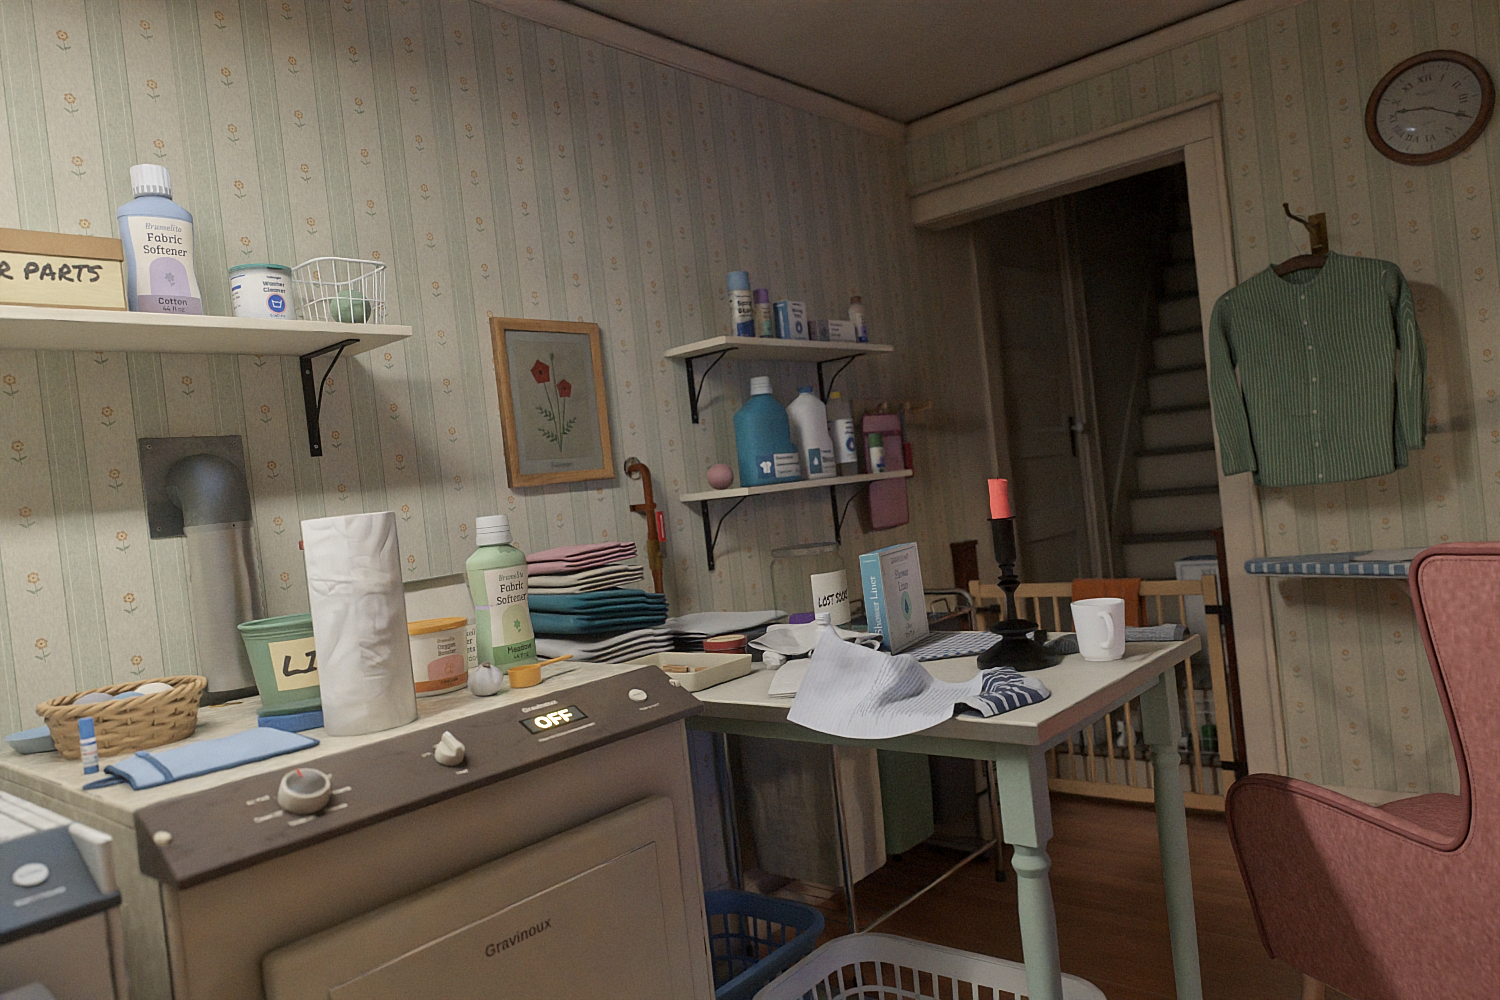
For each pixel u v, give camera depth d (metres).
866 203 3.459
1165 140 3.075
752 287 2.979
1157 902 2.739
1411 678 2.791
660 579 2.543
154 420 1.758
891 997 2.397
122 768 1.208
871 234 3.468
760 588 2.908
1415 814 1.930
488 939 1.236
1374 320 2.563
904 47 3.009
